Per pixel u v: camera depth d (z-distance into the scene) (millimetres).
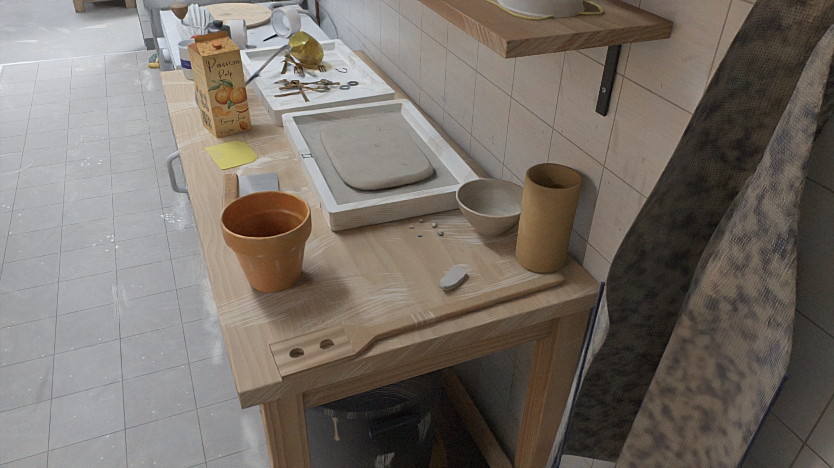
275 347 929
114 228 2660
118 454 1766
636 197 961
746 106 688
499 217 1124
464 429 1867
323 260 1122
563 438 902
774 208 619
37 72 4056
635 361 936
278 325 983
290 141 1457
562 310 1061
